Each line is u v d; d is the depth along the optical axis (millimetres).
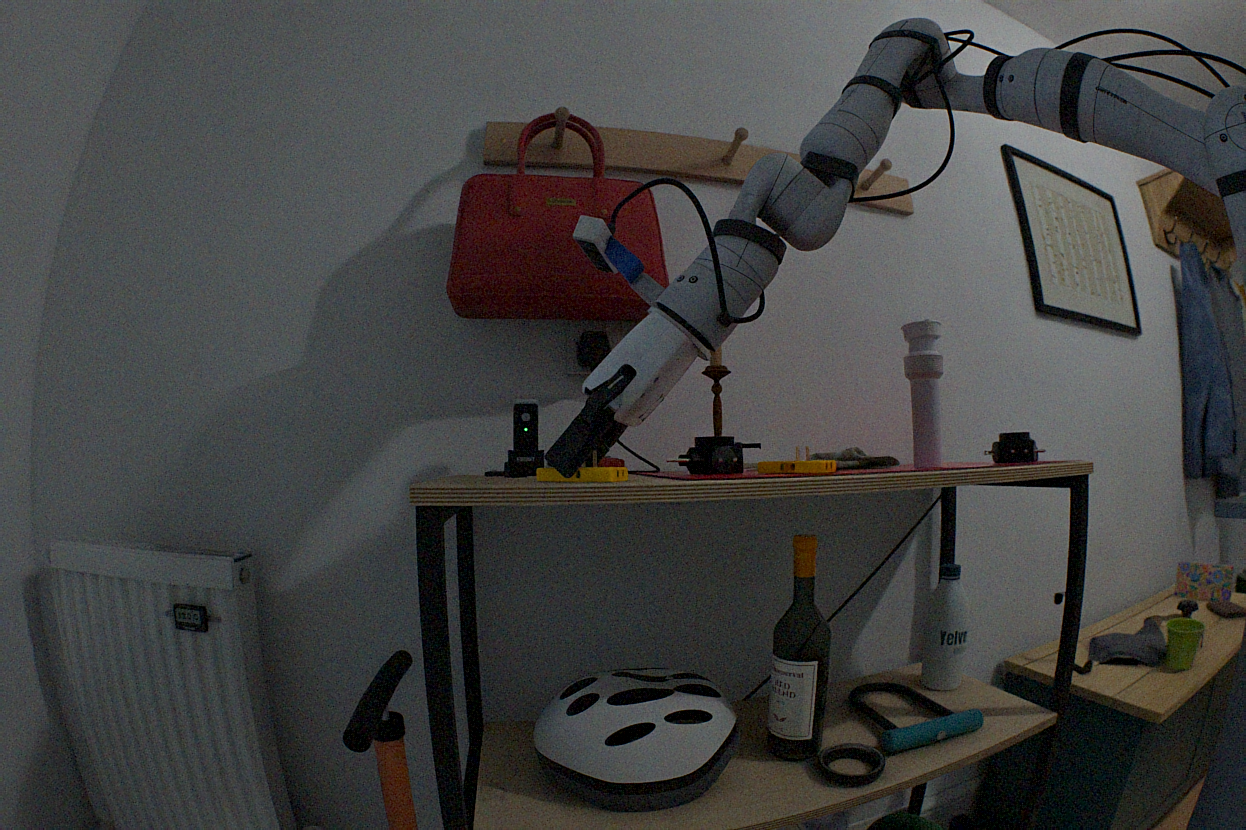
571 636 775
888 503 881
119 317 672
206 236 708
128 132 678
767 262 466
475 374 775
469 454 767
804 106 908
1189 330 1073
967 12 1056
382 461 744
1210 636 652
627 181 721
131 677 555
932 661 738
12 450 570
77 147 637
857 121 459
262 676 645
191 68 706
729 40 892
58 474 633
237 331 714
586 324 773
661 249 712
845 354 882
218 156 715
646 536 804
